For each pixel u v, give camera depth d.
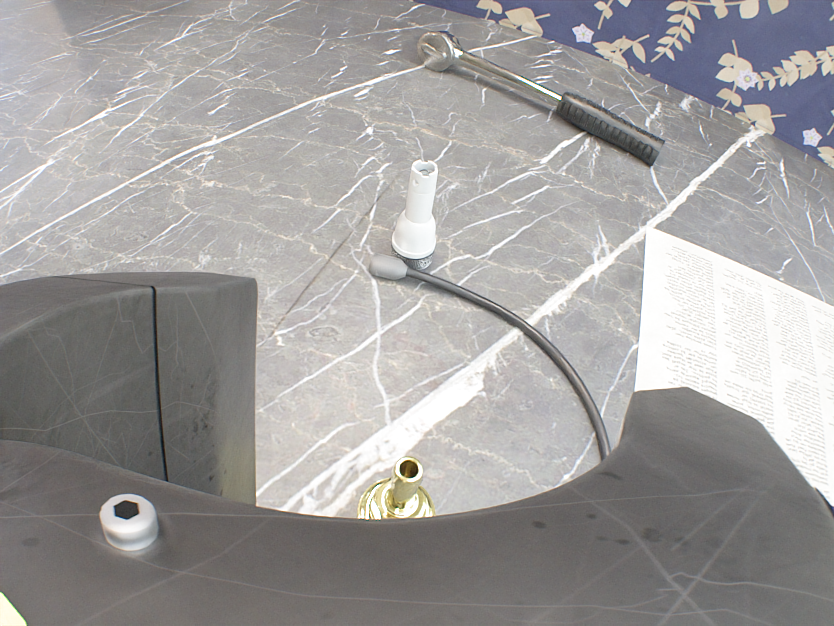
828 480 0.273
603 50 0.574
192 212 0.350
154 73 0.465
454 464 0.264
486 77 0.506
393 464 0.261
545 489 0.260
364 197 0.375
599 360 0.312
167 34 0.523
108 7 0.581
